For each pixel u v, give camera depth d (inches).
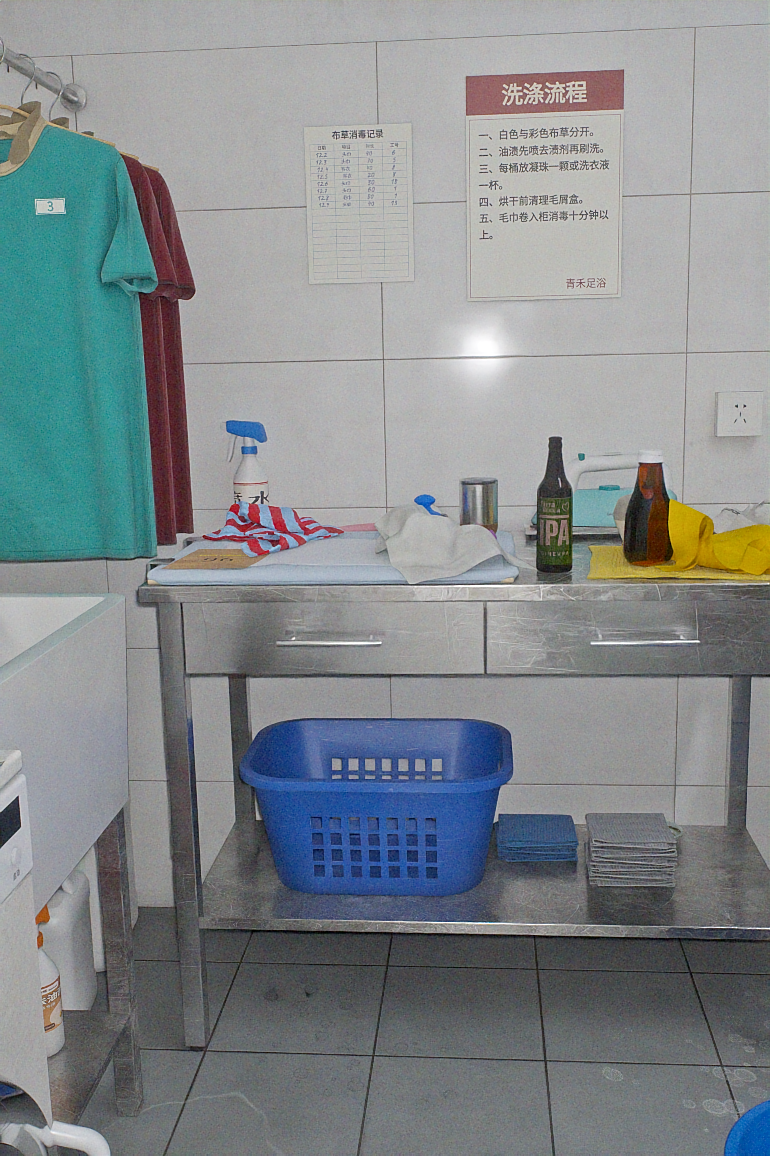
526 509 91.77
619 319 88.43
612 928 77.01
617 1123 71.42
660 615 71.21
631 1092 74.37
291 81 87.10
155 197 84.00
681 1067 76.84
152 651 96.58
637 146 85.97
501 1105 73.37
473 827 79.89
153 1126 72.11
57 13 87.63
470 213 87.72
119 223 74.20
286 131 87.82
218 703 96.98
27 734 53.06
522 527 92.07
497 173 87.01
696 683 93.31
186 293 85.93
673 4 84.01
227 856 88.95
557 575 73.13
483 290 88.71
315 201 88.48
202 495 93.71
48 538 78.68
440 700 95.34
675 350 88.53
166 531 83.86
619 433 90.05
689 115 85.27
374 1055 78.91
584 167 86.43
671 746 94.48
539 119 86.05
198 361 91.68
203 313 90.93
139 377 76.85
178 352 86.53
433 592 71.10
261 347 91.06
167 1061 78.76
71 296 75.82
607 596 70.26
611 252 87.42
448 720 90.83
